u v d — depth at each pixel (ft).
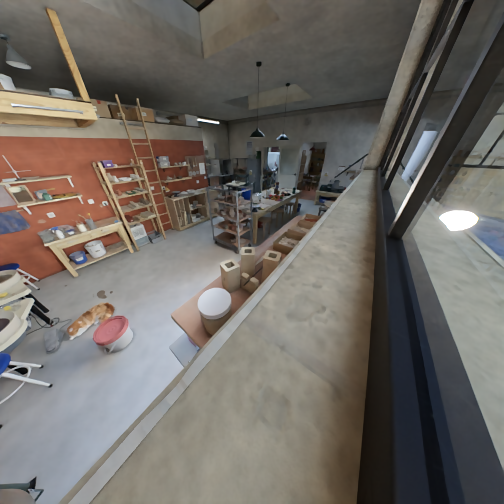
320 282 0.654
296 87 14.257
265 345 0.443
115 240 11.133
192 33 7.070
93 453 3.505
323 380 0.370
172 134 11.848
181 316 1.173
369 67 8.541
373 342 0.411
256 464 0.265
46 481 3.163
